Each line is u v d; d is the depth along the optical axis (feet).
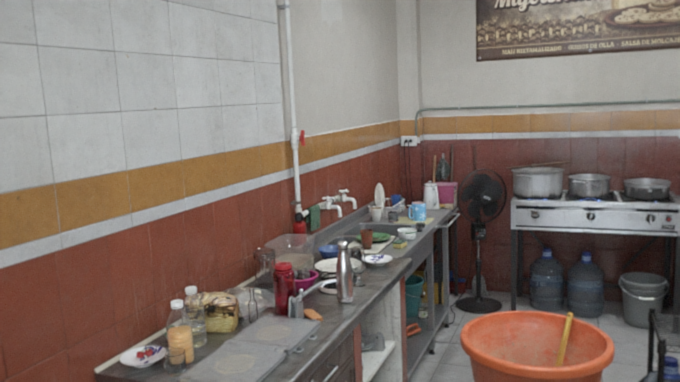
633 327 13.957
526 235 16.332
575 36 15.045
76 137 6.018
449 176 16.894
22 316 5.467
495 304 15.620
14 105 5.352
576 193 14.312
